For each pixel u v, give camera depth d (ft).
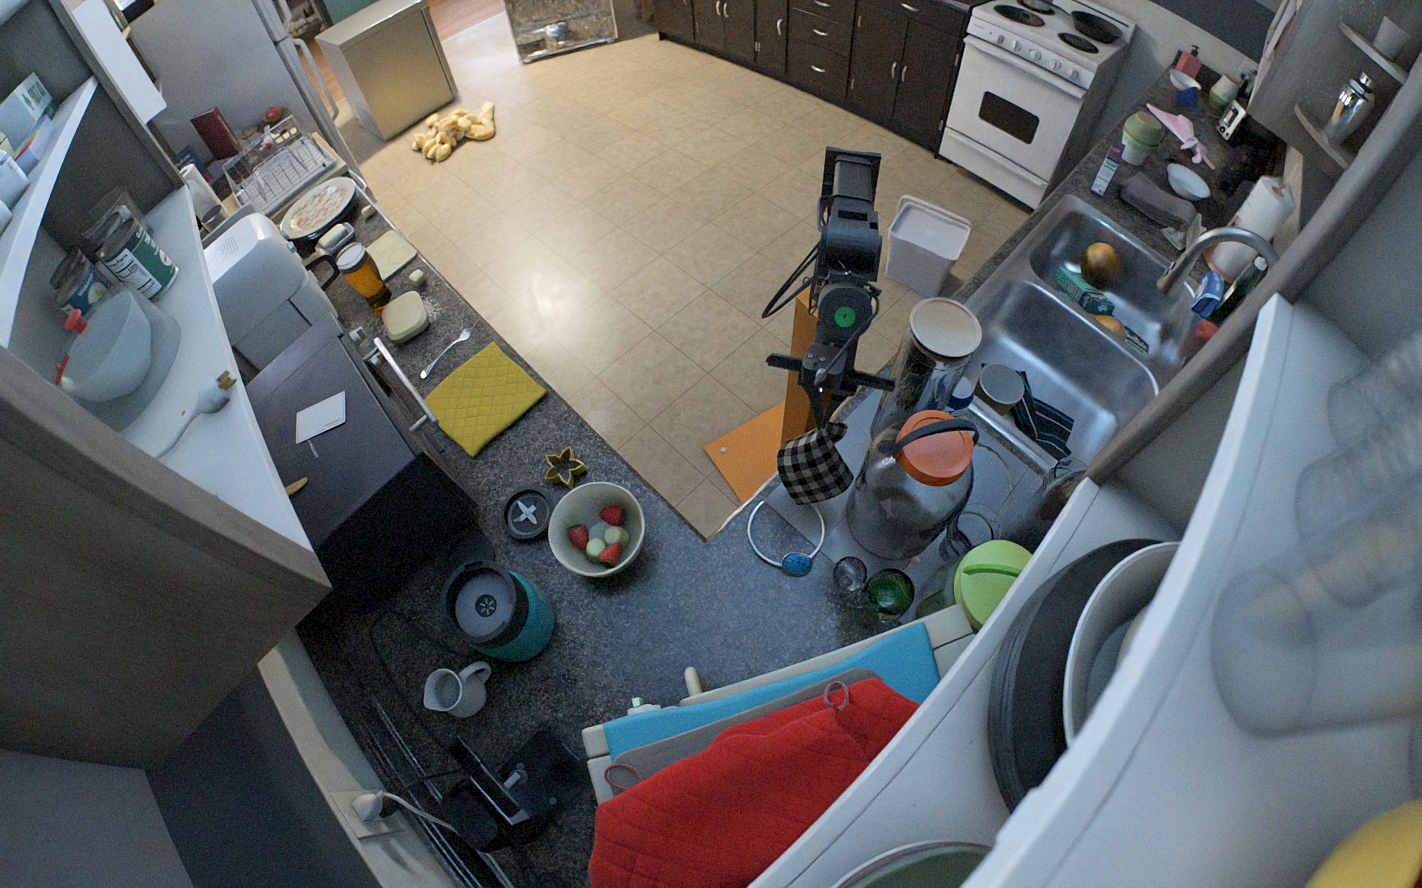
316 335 2.873
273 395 2.698
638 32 12.033
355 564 2.545
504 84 11.221
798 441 2.686
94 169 1.918
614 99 10.391
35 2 1.027
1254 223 3.236
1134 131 4.158
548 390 3.506
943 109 8.099
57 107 1.426
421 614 2.891
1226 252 3.626
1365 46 1.561
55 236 1.904
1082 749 0.520
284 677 2.162
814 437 2.583
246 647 1.172
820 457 2.609
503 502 3.105
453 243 8.622
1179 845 0.427
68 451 0.583
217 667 1.116
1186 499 1.380
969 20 6.604
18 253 0.659
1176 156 4.624
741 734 1.628
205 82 5.182
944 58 7.338
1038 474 3.074
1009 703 1.127
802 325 4.212
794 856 1.181
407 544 2.779
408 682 2.717
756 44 9.832
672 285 7.825
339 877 1.459
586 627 2.837
